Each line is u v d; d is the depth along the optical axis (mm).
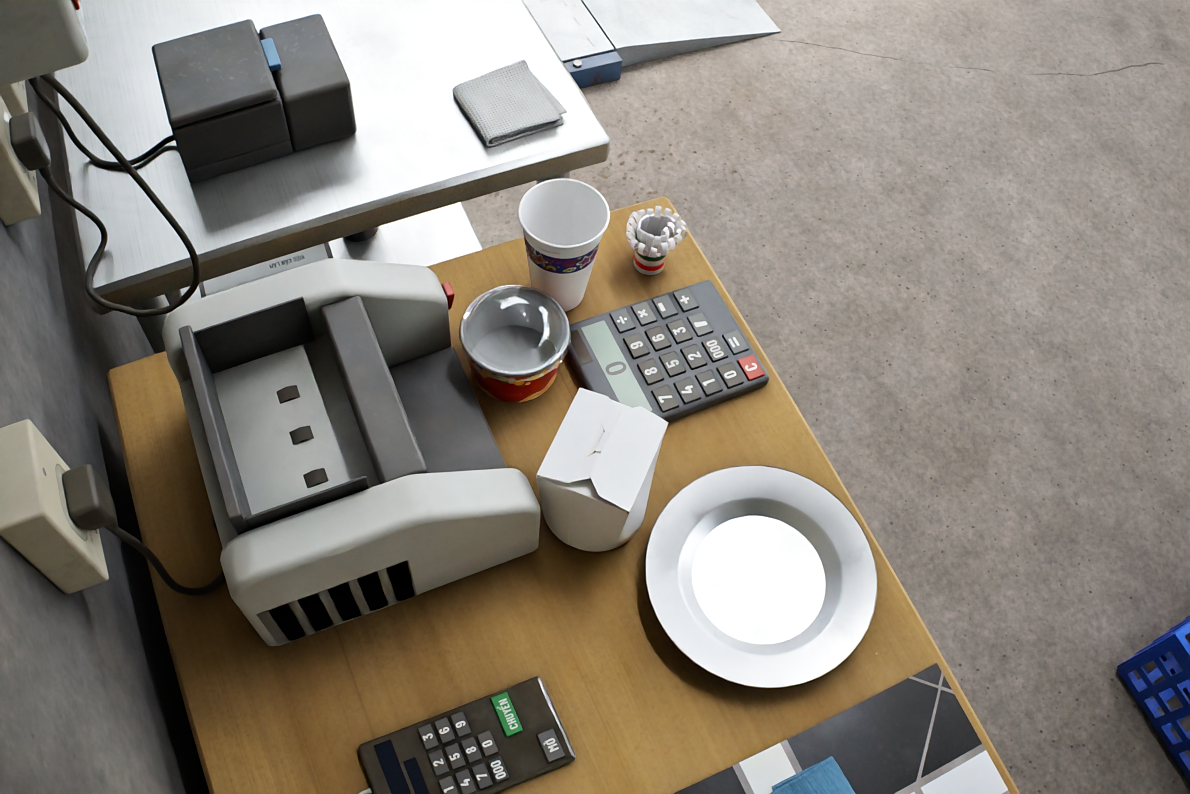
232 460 725
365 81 1051
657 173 2092
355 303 792
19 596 554
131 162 961
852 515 860
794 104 2244
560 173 1045
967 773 767
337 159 989
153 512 832
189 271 921
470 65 1075
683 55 2300
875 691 802
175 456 861
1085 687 1579
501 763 740
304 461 761
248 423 773
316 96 940
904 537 1702
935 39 2430
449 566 783
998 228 2102
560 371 939
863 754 771
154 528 824
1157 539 1735
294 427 775
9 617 525
